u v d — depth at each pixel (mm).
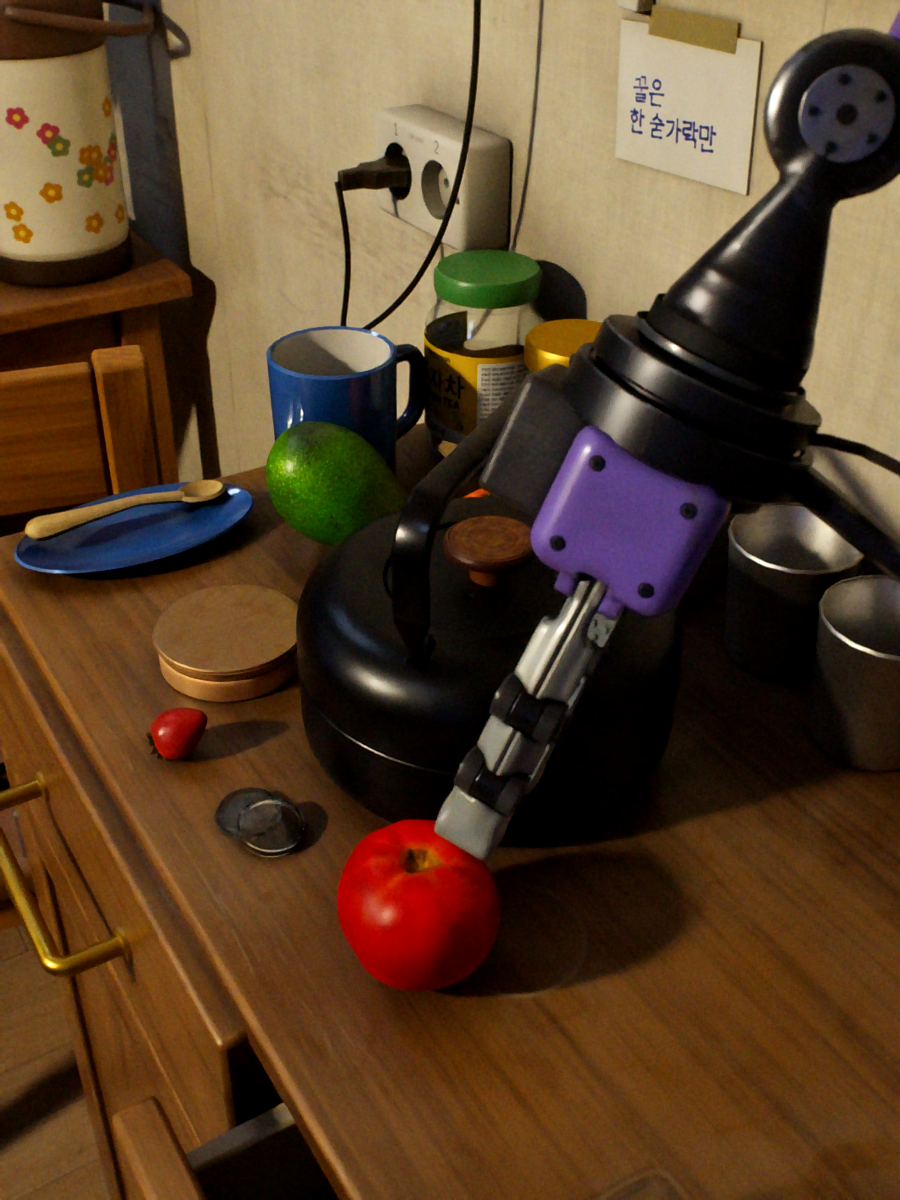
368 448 730
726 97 664
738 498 327
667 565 329
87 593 726
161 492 781
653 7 694
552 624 350
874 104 291
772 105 300
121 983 666
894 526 653
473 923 467
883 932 522
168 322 1557
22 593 726
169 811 579
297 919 527
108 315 1368
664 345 324
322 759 573
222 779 597
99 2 1234
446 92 891
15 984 1480
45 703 661
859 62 291
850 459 665
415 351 823
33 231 1284
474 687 512
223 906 532
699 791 591
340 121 1035
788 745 618
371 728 530
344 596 559
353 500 716
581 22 748
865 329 632
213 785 594
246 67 1159
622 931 522
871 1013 488
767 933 521
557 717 350
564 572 342
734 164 673
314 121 1075
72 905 749
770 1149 441
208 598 684
